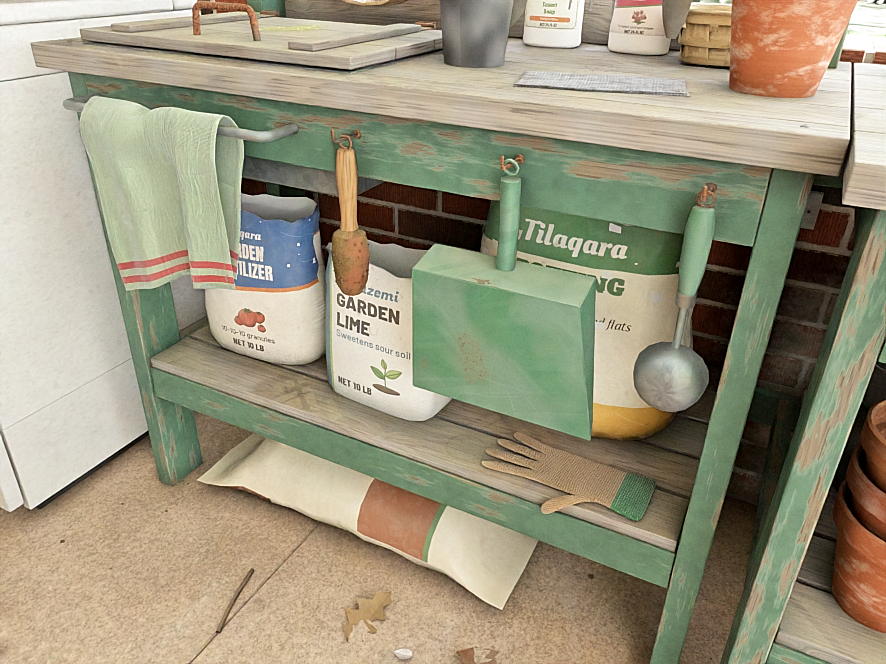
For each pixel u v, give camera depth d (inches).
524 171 31.70
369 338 44.34
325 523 54.24
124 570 49.87
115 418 58.44
